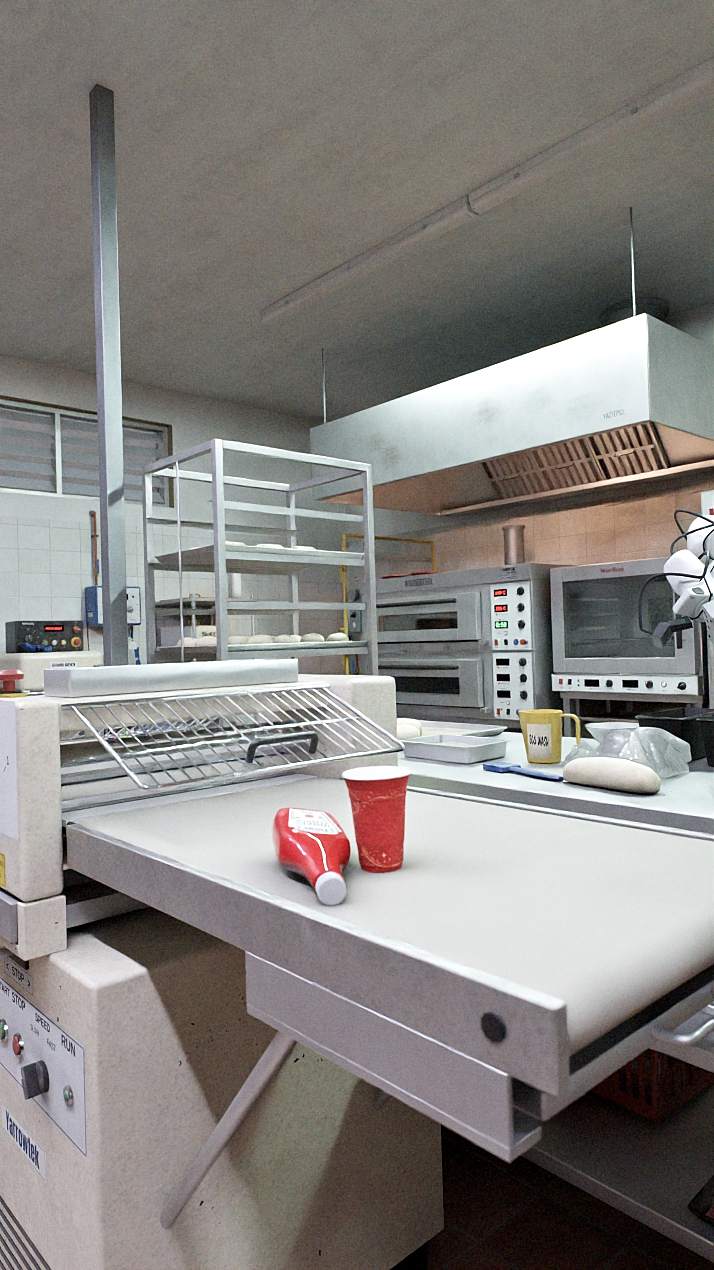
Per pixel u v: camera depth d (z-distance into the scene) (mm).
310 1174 1289
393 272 4047
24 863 1156
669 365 3516
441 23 2417
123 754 1362
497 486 5426
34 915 1161
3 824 1205
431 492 5784
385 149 3030
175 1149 1133
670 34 2490
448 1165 1782
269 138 2943
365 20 2397
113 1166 1072
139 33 2421
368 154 3058
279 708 1414
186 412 5874
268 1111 1239
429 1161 1469
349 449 4791
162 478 5836
